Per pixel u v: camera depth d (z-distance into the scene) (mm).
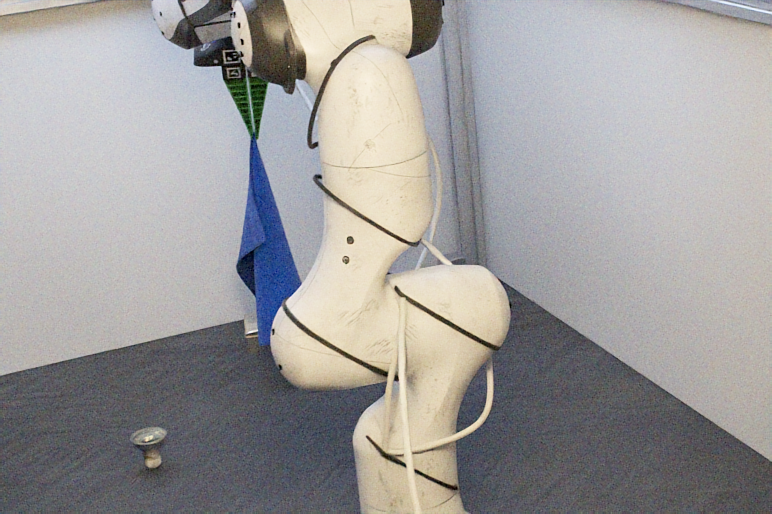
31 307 2409
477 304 1542
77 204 2389
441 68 2552
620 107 2076
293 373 1521
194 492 1978
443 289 1540
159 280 2477
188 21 1781
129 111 2377
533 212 2423
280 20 1464
